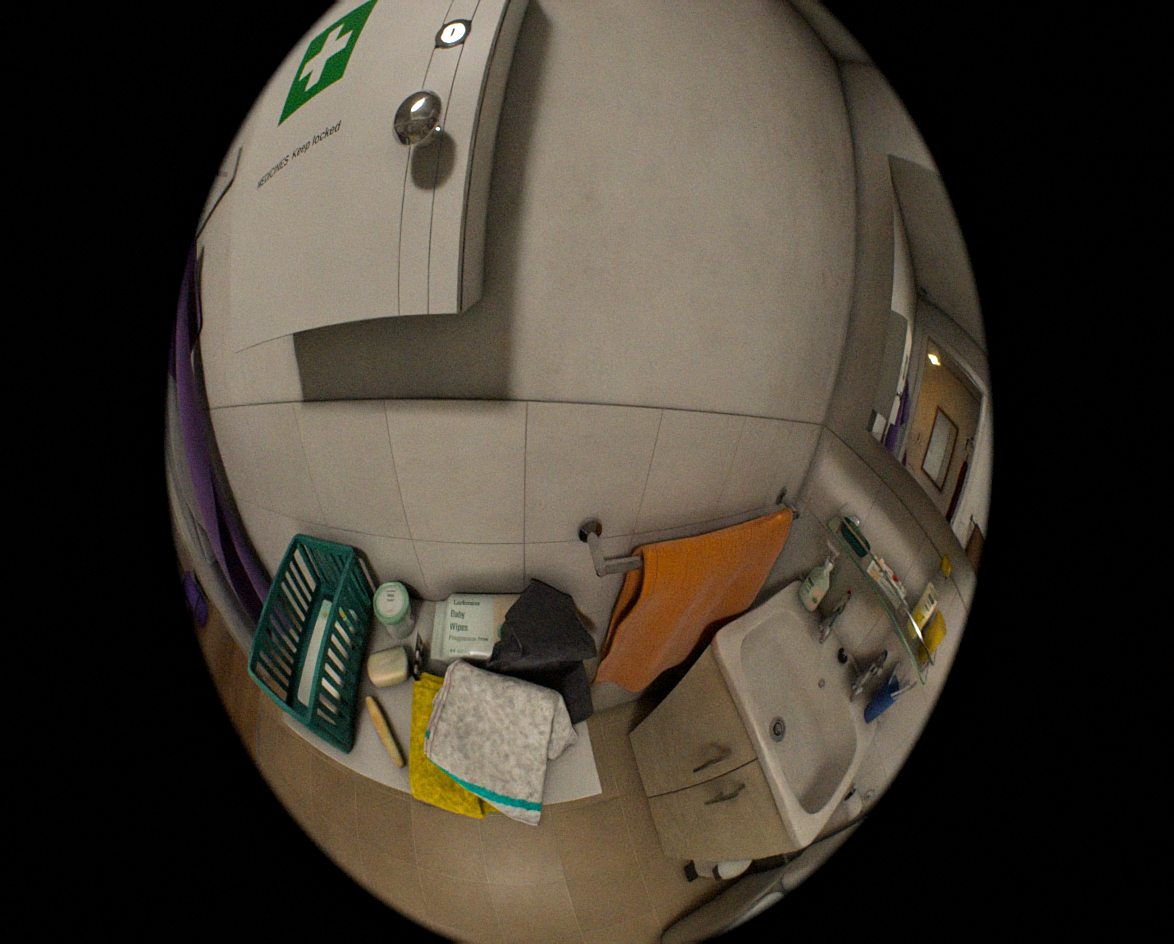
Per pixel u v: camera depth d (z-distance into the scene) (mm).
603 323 318
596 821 535
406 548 374
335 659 240
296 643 201
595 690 794
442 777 184
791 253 325
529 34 145
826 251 334
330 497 303
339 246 113
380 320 247
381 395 281
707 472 457
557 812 559
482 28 73
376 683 251
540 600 409
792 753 264
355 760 141
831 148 226
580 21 143
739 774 275
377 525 344
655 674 527
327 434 268
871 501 359
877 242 259
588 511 422
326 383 247
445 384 300
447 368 294
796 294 360
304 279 108
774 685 437
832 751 178
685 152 244
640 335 334
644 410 374
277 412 221
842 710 223
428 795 152
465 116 107
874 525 339
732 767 301
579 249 277
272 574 313
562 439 362
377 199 112
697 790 368
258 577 247
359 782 329
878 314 315
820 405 503
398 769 174
